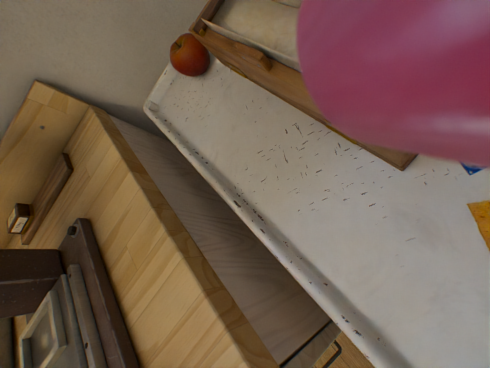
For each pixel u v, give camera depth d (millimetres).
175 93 486
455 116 50
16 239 532
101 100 532
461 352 187
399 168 233
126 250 312
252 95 372
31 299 323
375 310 222
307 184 288
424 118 58
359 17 57
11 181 488
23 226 472
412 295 211
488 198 200
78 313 282
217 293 243
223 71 423
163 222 292
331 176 275
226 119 389
